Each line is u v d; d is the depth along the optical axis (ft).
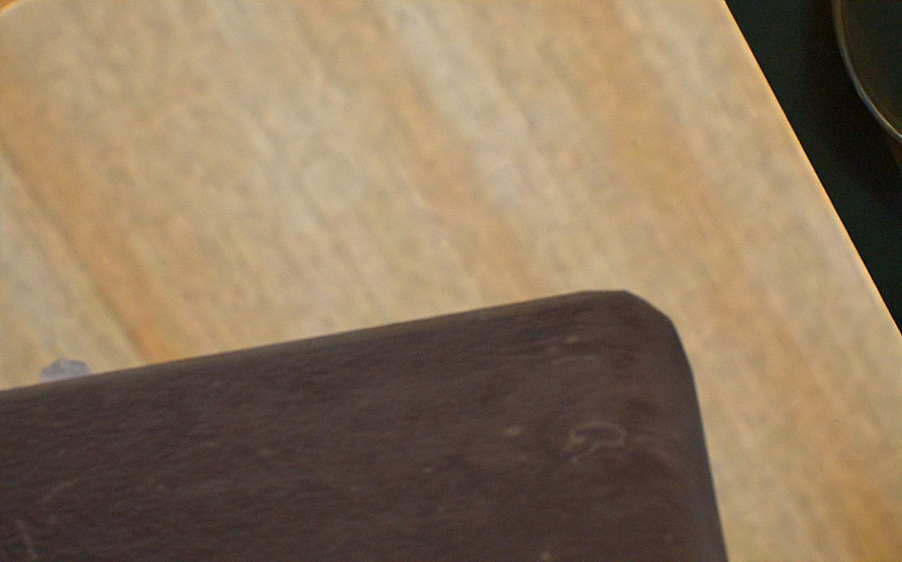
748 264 0.466
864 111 1.608
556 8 0.446
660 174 0.458
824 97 1.611
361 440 0.273
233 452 0.276
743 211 0.462
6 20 0.438
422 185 0.455
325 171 0.452
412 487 0.262
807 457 0.480
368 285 0.461
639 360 0.280
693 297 0.467
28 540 0.267
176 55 0.443
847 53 1.564
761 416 0.476
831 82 1.609
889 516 0.486
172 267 0.456
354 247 0.458
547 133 0.454
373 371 0.287
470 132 0.452
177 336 0.461
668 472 0.259
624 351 0.282
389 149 0.452
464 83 0.449
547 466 0.261
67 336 0.459
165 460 0.277
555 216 0.459
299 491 0.266
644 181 0.458
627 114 0.454
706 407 0.475
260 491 0.267
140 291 0.457
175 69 0.444
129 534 0.264
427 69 0.448
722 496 0.481
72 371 0.311
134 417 0.288
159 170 0.450
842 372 0.475
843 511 0.485
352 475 0.267
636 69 0.451
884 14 1.593
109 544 0.263
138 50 0.442
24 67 0.441
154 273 0.456
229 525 0.262
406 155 0.453
